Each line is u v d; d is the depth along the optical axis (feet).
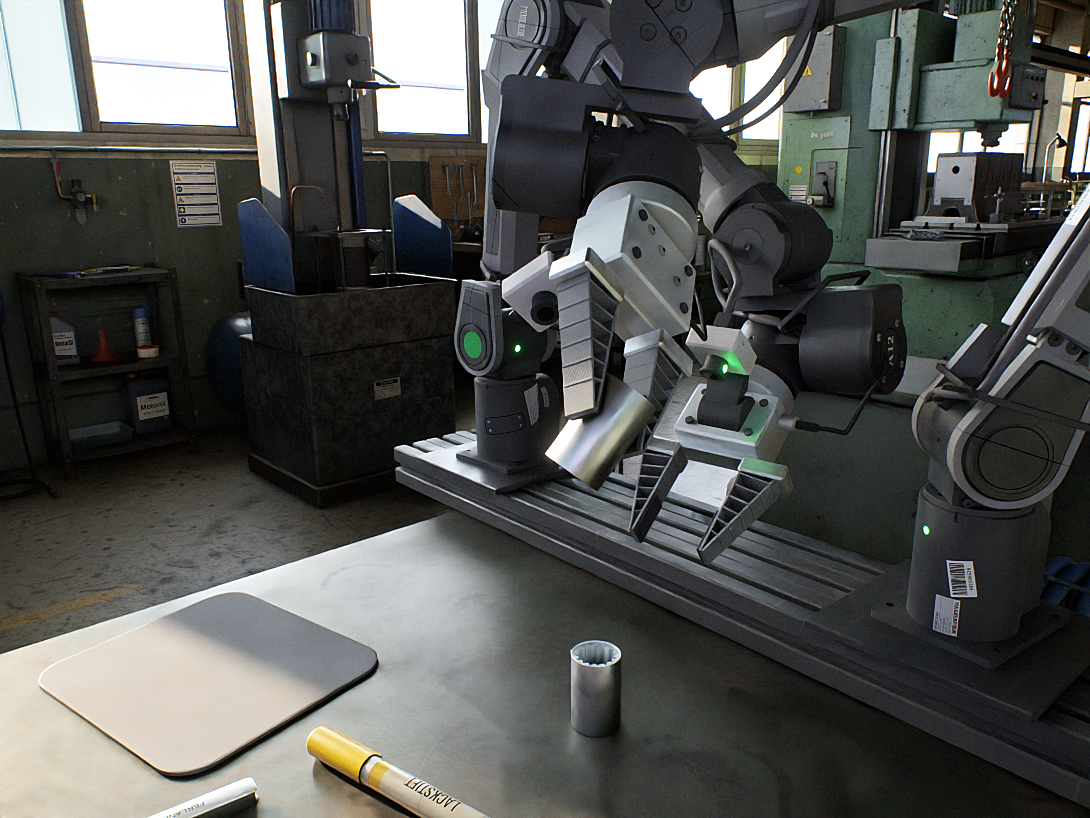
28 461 12.528
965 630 1.664
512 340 2.661
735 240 1.975
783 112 18.711
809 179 19.040
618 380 1.260
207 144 13.367
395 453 3.061
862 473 2.576
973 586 1.637
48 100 12.118
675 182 1.479
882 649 1.669
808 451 2.702
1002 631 1.661
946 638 1.675
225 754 1.606
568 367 1.277
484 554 2.484
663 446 1.961
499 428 2.743
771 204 1.948
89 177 12.358
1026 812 1.449
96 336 12.822
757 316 1.994
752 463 1.839
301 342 10.166
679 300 1.448
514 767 1.575
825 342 1.893
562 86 1.517
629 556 2.212
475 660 1.931
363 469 11.094
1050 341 1.533
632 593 2.237
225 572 9.007
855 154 18.183
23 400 12.334
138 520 10.447
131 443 12.471
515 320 2.677
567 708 1.751
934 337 17.359
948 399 1.633
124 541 9.829
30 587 8.720
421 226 11.814
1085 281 1.490
